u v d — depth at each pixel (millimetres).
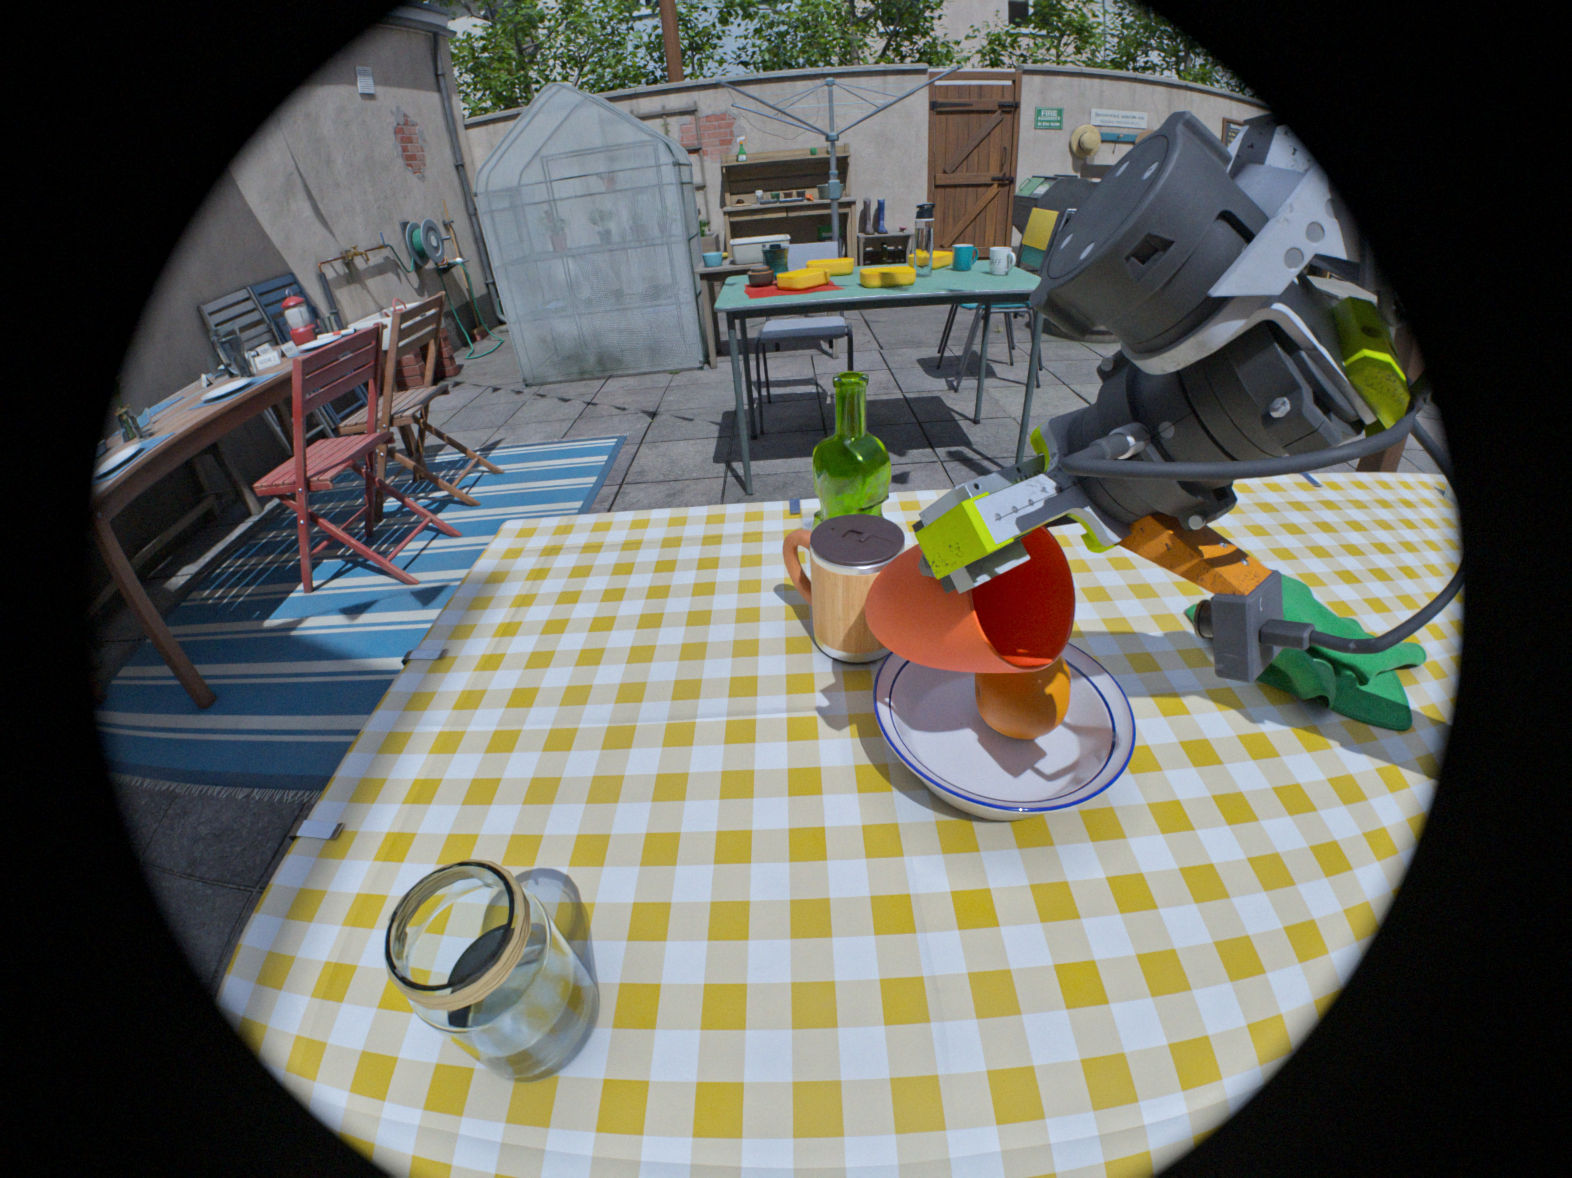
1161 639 521
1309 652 480
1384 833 339
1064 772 407
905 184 5835
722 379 3811
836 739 464
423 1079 286
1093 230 174
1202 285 158
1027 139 5537
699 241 4185
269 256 3165
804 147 5651
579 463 2872
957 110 5424
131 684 1750
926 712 463
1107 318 178
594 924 360
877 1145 257
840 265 2313
